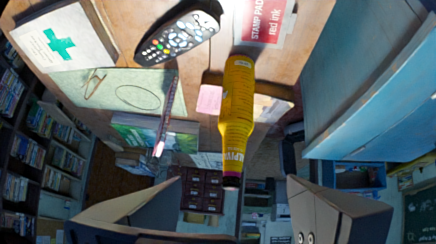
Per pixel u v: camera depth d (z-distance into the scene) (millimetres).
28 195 1239
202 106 507
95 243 54
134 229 57
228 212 2214
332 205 73
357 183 2380
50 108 1235
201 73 441
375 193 2153
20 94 1060
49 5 250
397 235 2048
